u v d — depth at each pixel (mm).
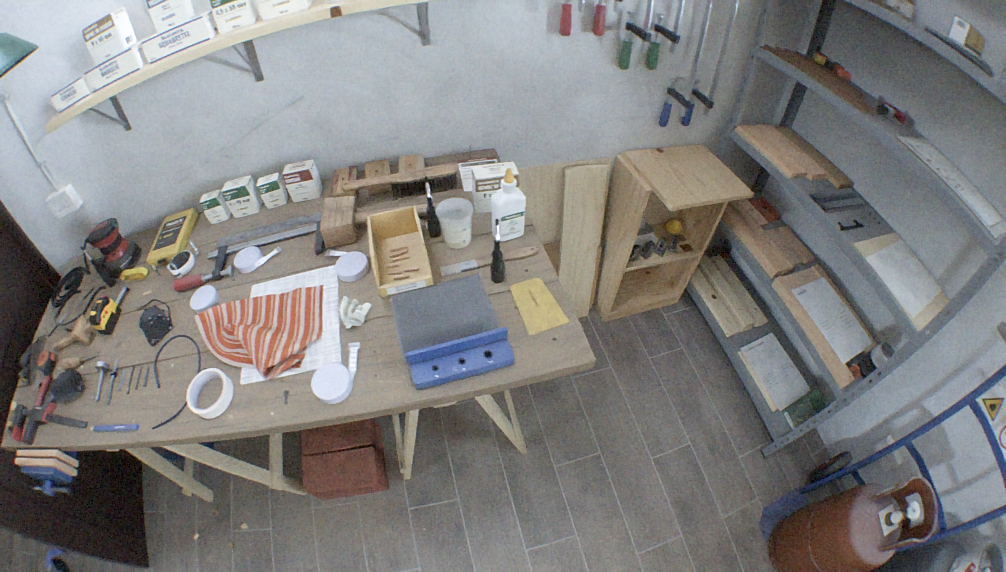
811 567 749
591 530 1124
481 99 998
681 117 1168
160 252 826
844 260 1060
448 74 924
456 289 751
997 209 441
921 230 723
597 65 982
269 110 859
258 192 948
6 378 620
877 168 843
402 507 1192
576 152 1203
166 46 551
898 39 601
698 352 1532
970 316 570
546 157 1194
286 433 1354
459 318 704
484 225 873
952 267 626
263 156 948
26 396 562
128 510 986
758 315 1447
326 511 1172
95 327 666
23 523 475
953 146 545
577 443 1324
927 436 712
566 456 1295
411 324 701
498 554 1090
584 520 1148
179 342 686
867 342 904
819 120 1025
